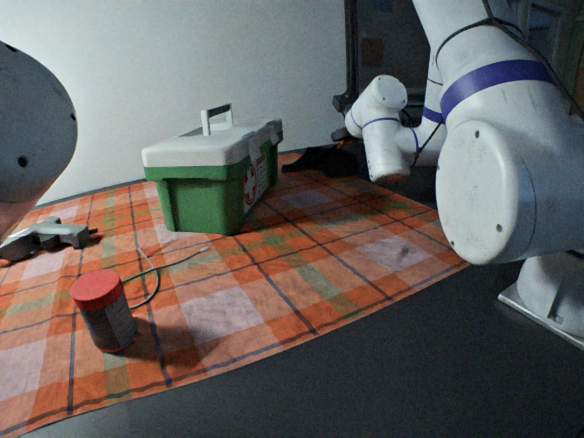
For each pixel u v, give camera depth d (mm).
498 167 276
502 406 306
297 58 1311
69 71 919
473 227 328
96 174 1098
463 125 329
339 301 514
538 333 399
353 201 883
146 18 981
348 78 1438
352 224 758
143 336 438
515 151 269
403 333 441
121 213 882
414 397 341
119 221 831
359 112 844
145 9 966
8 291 528
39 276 583
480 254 318
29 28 812
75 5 849
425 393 344
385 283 549
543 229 277
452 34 354
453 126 360
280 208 860
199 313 496
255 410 339
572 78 3654
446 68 378
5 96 136
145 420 316
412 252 634
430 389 348
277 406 344
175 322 476
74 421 300
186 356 414
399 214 797
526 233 276
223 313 496
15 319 454
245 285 562
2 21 779
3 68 140
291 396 357
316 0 1245
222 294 540
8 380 343
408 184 995
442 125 751
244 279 578
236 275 590
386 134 778
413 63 2404
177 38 1065
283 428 317
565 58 3618
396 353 408
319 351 422
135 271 607
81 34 893
